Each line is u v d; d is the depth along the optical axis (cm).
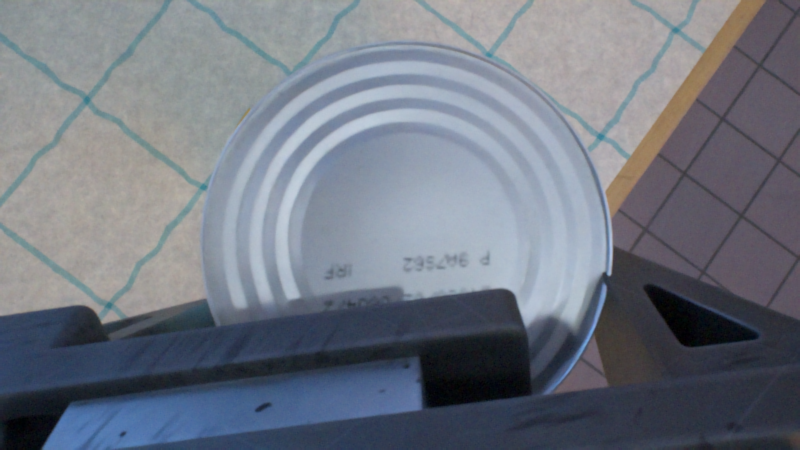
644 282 10.8
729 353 8.9
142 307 20.4
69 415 6.6
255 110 11.1
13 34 21.0
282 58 21.5
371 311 7.0
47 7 21.2
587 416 5.2
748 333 9.4
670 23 22.6
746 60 137.8
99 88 21.0
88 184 20.7
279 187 11.0
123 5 21.3
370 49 11.4
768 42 138.6
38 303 20.2
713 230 133.4
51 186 20.6
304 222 10.9
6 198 20.4
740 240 133.6
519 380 6.8
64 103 20.9
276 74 21.5
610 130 22.1
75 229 20.5
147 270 20.5
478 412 5.5
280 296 10.8
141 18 21.3
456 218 11.1
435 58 11.4
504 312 6.6
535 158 11.3
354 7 21.9
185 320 10.9
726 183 134.7
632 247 132.0
